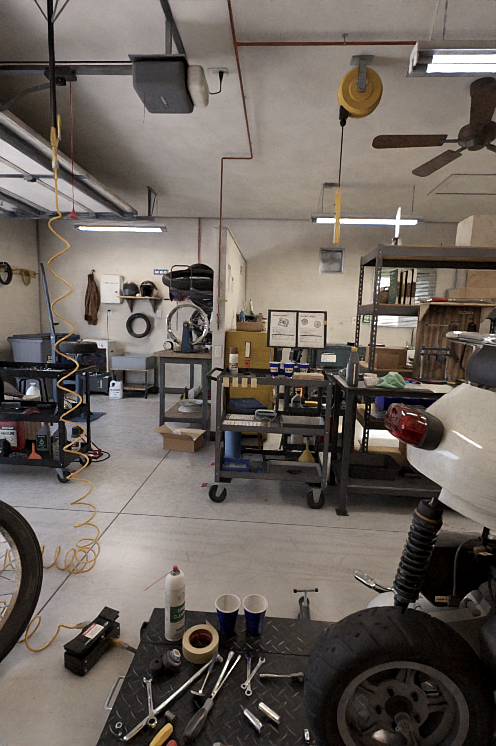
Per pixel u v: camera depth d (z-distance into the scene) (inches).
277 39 82.77
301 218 227.76
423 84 96.55
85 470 123.27
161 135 128.81
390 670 35.44
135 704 42.40
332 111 110.43
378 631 33.15
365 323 235.54
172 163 152.17
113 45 86.38
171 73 79.61
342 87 87.78
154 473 122.79
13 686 51.69
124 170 161.36
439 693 34.47
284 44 81.63
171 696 42.78
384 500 109.63
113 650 57.74
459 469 27.43
